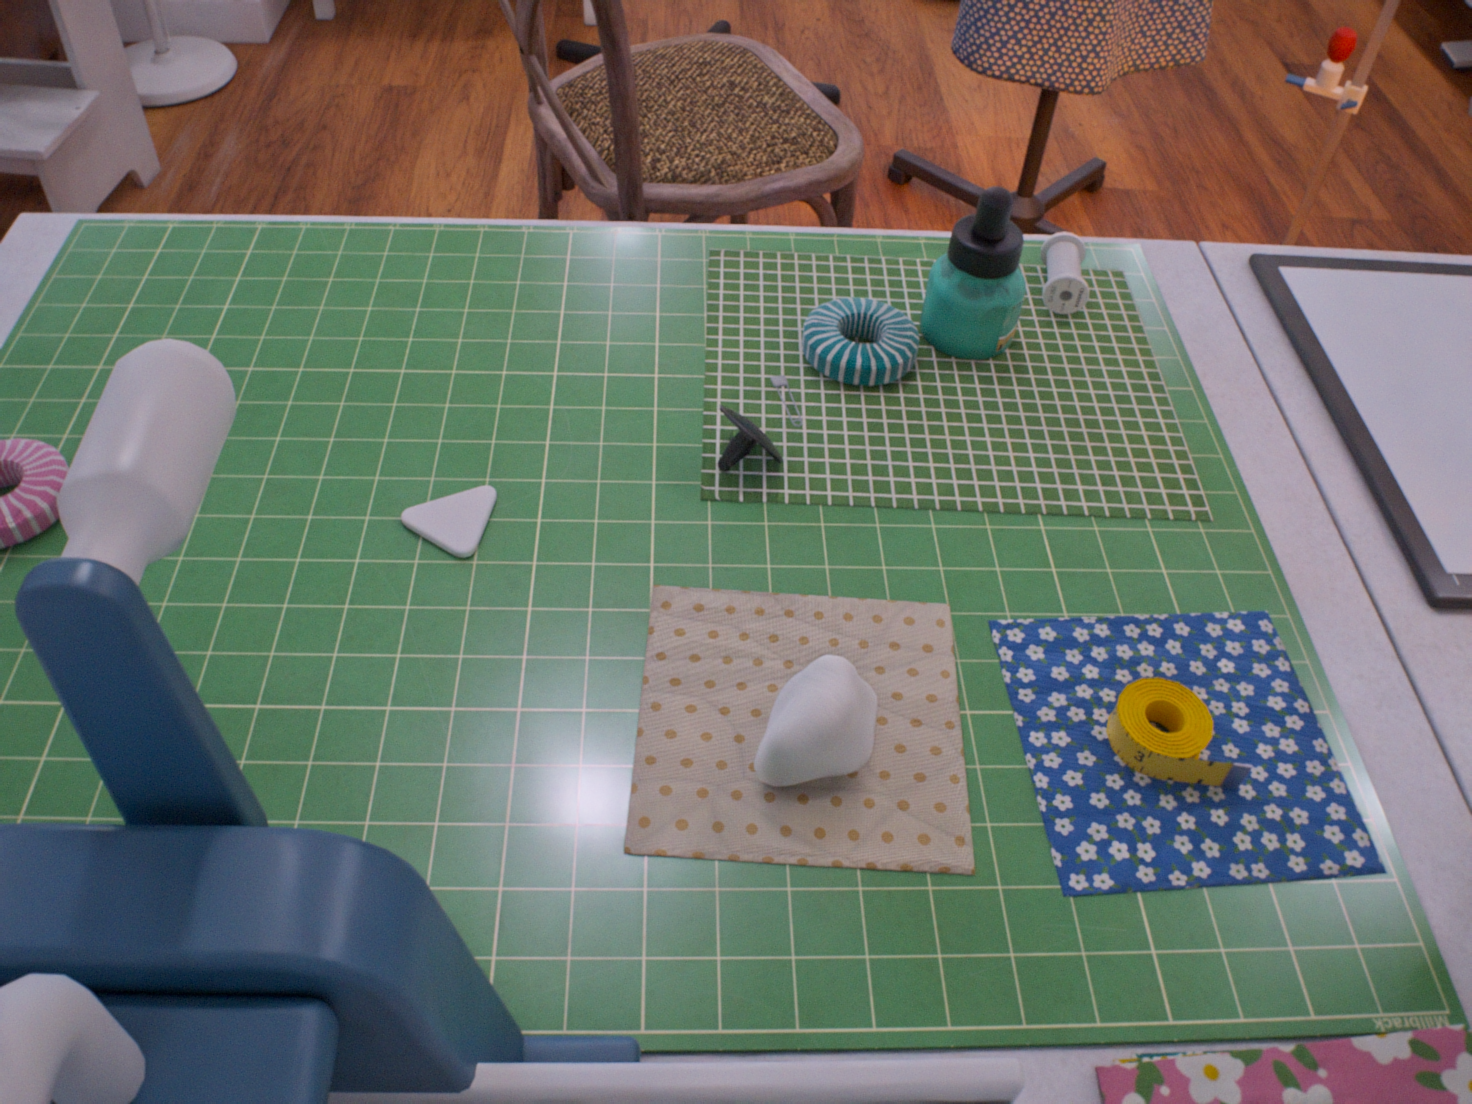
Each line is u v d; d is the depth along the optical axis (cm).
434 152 246.1
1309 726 48.8
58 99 206.4
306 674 48.1
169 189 233.1
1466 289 70.1
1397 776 47.7
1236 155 263.1
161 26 271.6
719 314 65.0
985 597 52.7
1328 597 54.0
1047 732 48.0
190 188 233.6
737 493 56.1
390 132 250.8
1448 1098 38.7
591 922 41.8
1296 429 61.7
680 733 47.1
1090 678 49.9
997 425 60.2
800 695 44.3
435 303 64.5
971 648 50.7
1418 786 47.4
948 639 50.9
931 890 43.3
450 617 50.4
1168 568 54.4
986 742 47.6
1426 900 44.1
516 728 47.0
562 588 51.8
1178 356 64.8
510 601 51.2
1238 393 63.4
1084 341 65.1
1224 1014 40.6
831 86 265.4
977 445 59.1
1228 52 298.3
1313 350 65.1
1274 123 274.4
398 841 43.5
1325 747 48.1
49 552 51.6
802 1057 39.3
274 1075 24.7
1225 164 260.1
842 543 54.4
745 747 46.9
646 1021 39.6
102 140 216.1
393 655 49.0
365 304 64.2
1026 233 229.5
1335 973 41.7
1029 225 228.3
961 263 60.4
